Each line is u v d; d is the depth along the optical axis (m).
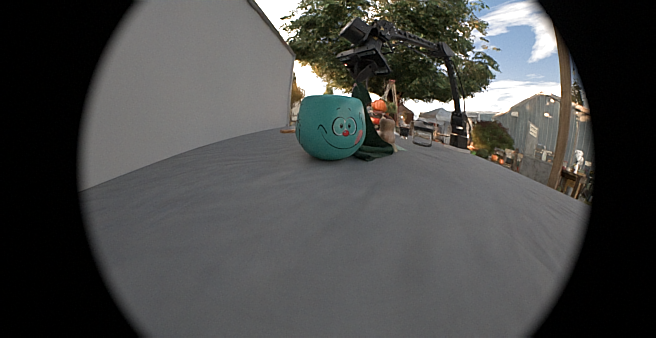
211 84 0.366
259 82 0.723
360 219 0.122
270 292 0.052
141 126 0.139
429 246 0.086
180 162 0.214
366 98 0.366
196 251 0.059
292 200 0.144
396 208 0.139
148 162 0.170
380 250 0.088
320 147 0.253
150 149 0.174
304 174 0.213
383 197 0.160
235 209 0.114
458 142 0.677
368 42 0.322
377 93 9.963
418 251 0.083
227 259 0.064
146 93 0.132
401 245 0.091
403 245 0.090
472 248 0.072
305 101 0.252
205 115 0.378
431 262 0.071
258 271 0.063
